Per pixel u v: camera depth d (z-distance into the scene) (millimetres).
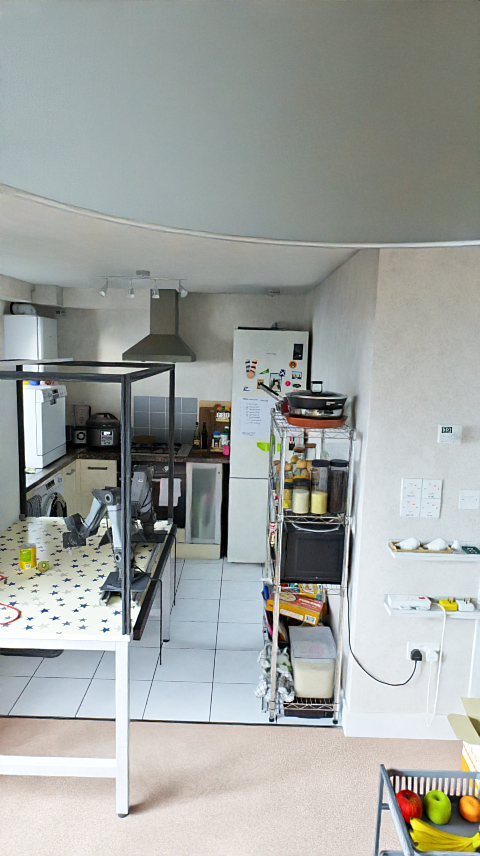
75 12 249
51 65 242
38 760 2135
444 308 2348
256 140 312
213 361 5131
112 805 2201
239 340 4350
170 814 2167
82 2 251
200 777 2358
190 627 3615
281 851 2021
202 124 299
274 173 317
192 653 3310
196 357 5127
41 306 5070
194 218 305
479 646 2559
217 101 301
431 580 2531
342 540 2622
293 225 324
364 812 2203
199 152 301
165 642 3423
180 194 298
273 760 2467
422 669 2597
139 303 4921
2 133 225
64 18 245
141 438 5128
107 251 2964
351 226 325
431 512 2474
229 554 4615
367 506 2481
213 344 5108
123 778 2117
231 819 2152
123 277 3726
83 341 5114
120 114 272
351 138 318
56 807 2184
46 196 247
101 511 2442
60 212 2110
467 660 2588
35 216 2189
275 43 306
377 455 2446
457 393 2402
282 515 2559
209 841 2053
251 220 318
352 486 2713
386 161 319
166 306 4815
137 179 283
